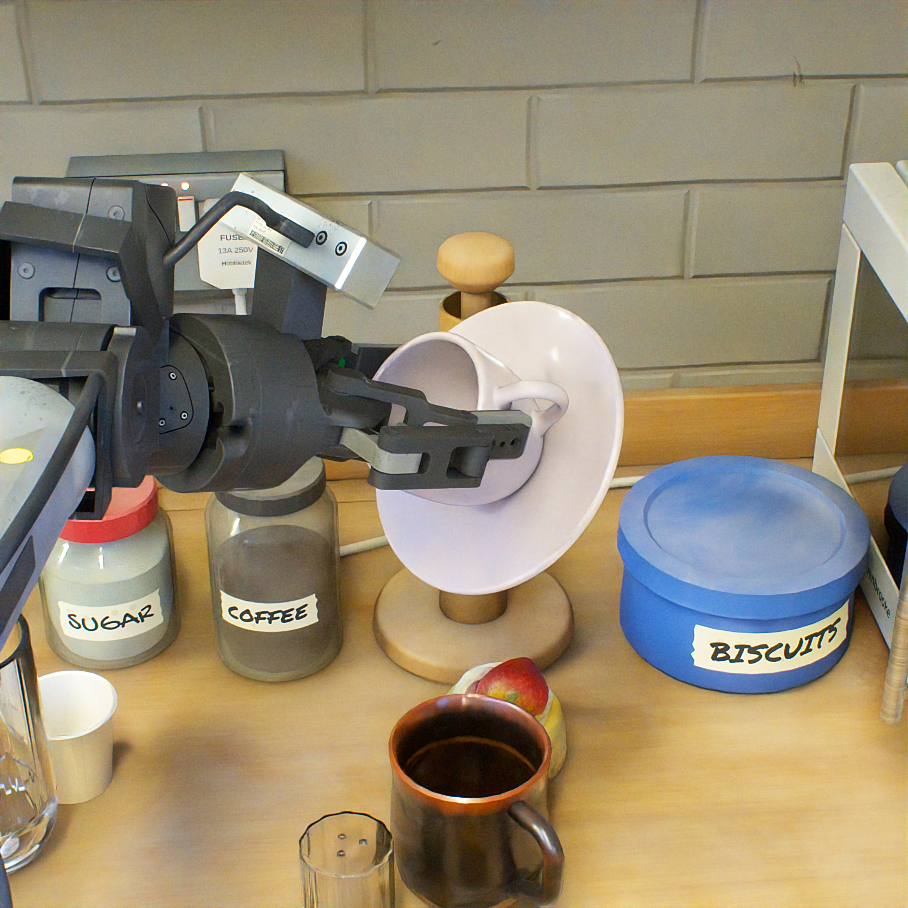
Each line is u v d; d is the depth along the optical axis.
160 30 1.235
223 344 0.759
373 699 1.196
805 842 1.087
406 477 0.785
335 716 1.182
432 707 1.054
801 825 1.099
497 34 1.257
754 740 1.163
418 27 1.249
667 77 1.284
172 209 0.743
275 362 0.771
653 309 1.380
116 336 0.663
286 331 0.786
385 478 0.779
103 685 1.119
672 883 1.059
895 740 1.163
